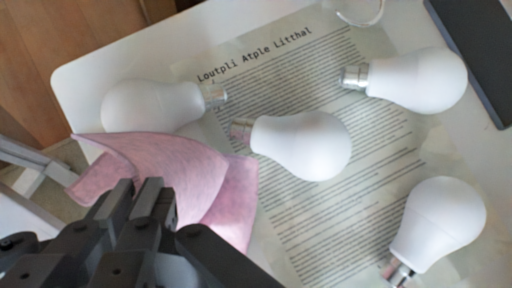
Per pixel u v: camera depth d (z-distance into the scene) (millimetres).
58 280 103
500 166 365
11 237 122
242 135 332
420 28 389
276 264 333
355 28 384
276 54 373
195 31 372
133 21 1187
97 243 128
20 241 121
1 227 356
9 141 763
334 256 338
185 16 374
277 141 313
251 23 378
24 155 833
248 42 373
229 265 107
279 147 313
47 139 1096
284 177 349
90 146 343
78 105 349
